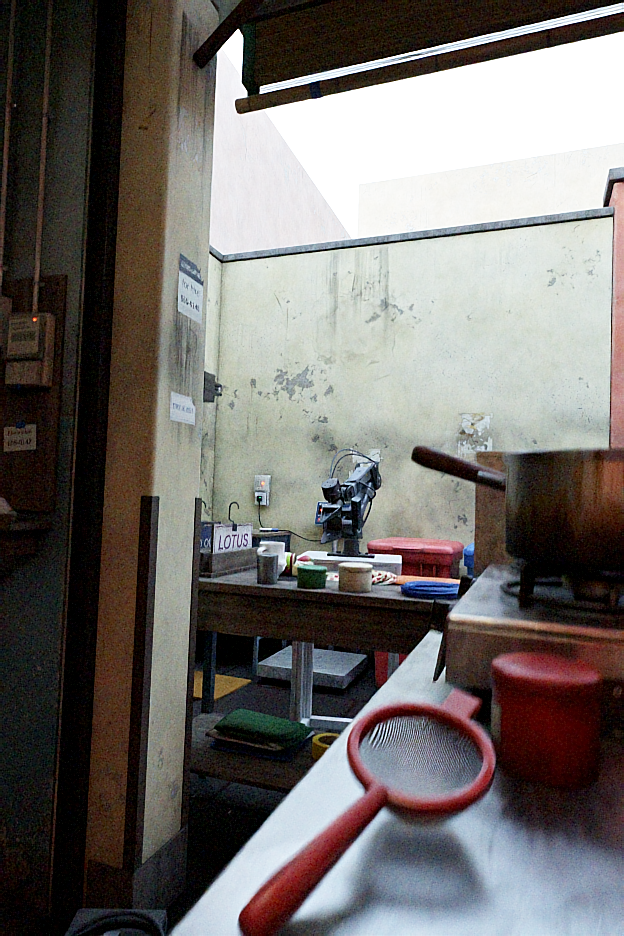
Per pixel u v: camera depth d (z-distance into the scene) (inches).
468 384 147.83
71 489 61.65
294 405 163.56
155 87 60.24
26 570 62.68
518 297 144.86
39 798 60.52
